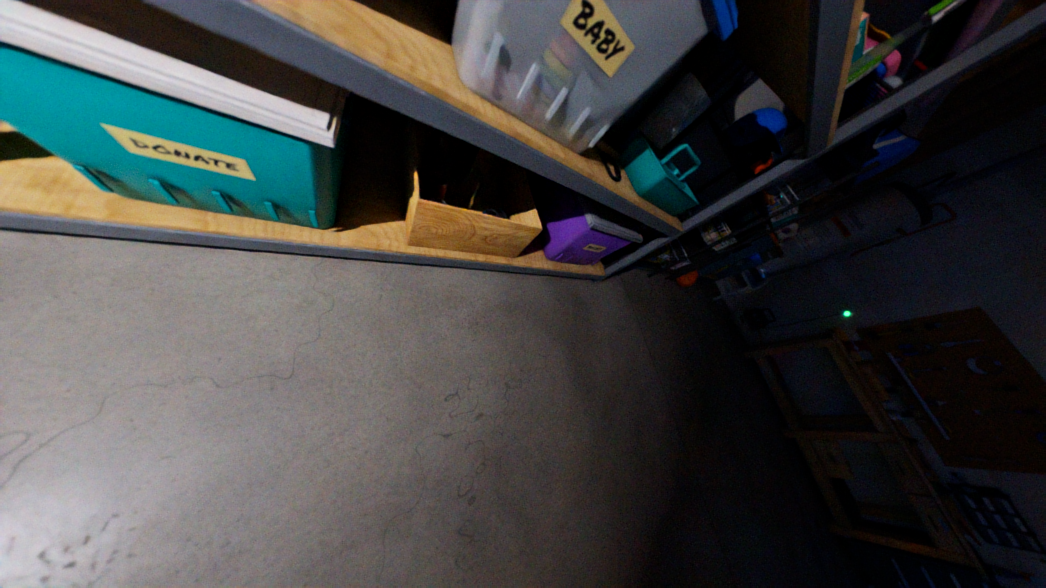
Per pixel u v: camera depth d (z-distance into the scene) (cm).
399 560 45.4
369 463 49.0
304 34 22.9
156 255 42.0
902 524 219.2
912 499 188.9
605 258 157.8
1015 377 177.2
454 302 77.5
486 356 76.5
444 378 65.8
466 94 34.3
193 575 31.9
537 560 60.3
